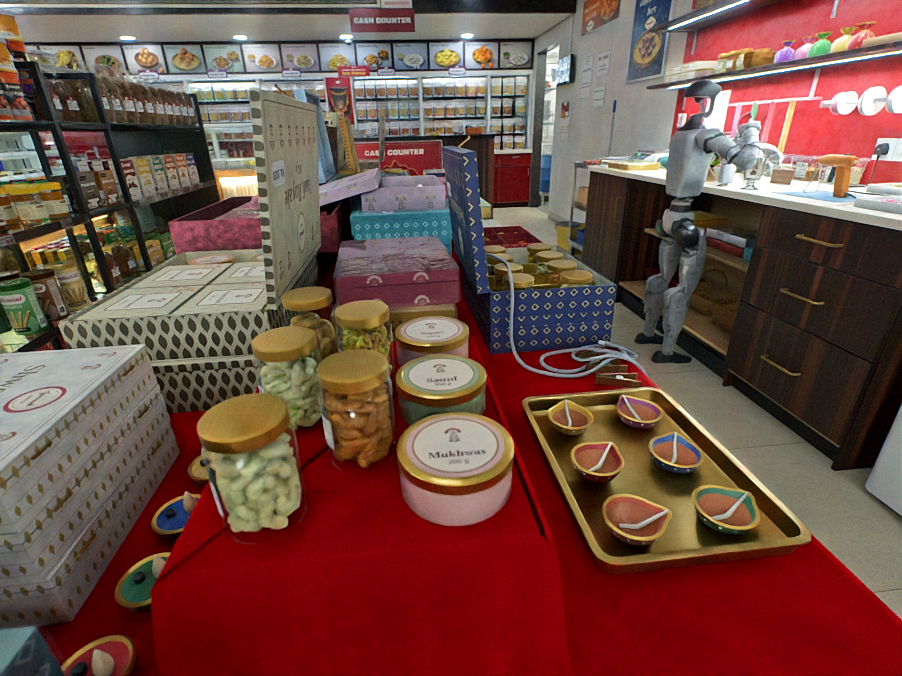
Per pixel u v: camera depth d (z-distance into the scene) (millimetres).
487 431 406
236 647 349
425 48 6380
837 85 2138
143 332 740
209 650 348
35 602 433
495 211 7008
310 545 353
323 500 396
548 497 582
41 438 428
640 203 2987
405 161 5181
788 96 2402
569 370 870
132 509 557
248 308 765
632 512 539
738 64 2444
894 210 1417
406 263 880
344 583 342
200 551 350
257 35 5798
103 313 760
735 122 2692
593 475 580
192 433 728
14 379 527
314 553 346
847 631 422
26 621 441
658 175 2667
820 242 1577
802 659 401
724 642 415
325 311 1211
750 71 2324
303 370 468
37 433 429
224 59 6176
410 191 1276
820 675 389
